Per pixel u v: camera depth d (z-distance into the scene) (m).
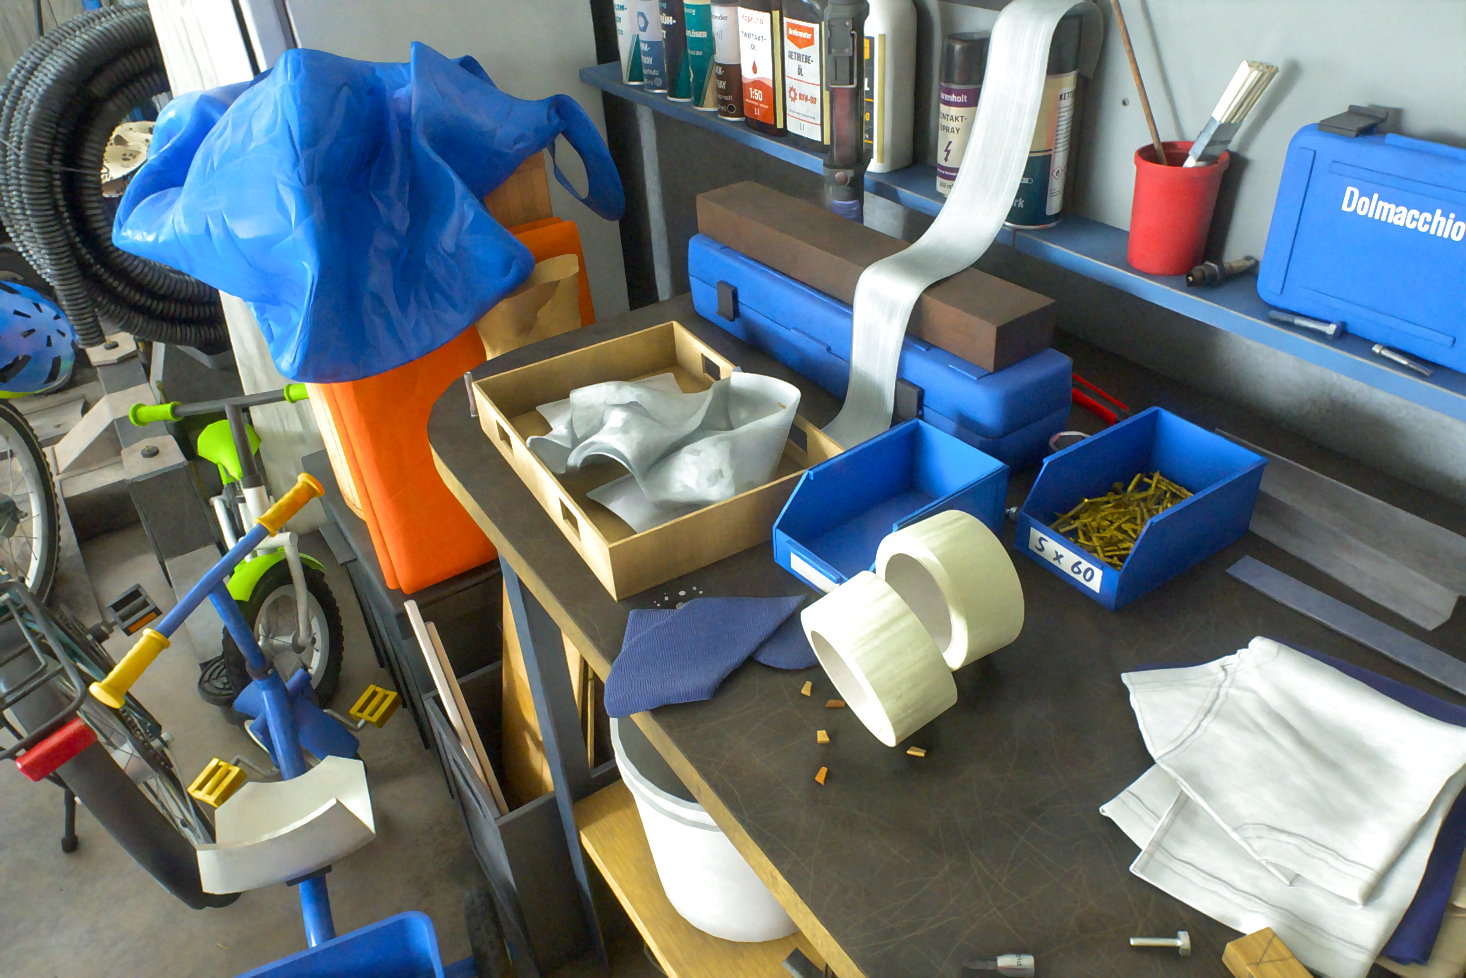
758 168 1.634
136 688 2.067
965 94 1.096
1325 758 0.646
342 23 1.581
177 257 1.202
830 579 0.808
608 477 0.997
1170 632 0.783
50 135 1.819
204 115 1.301
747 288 1.157
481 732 1.604
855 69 1.087
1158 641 0.776
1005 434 0.916
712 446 0.943
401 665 1.708
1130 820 0.641
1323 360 0.843
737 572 0.874
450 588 1.493
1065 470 0.863
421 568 1.457
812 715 0.738
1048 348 0.952
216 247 1.166
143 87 1.926
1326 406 0.979
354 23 1.590
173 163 1.292
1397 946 0.560
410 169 1.308
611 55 1.915
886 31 1.156
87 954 1.593
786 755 0.710
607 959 1.486
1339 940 0.565
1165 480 0.906
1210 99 0.931
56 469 2.543
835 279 1.052
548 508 0.952
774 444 0.938
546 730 1.250
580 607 0.850
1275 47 0.867
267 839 1.284
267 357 2.101
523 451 0.964
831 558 0.875
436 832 1.735
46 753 1.236
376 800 1.799
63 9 3.978
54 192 1.900
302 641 1.902
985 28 1.117
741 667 0.782
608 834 1.322
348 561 1.603
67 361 1.709
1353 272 0.823
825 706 0.743
